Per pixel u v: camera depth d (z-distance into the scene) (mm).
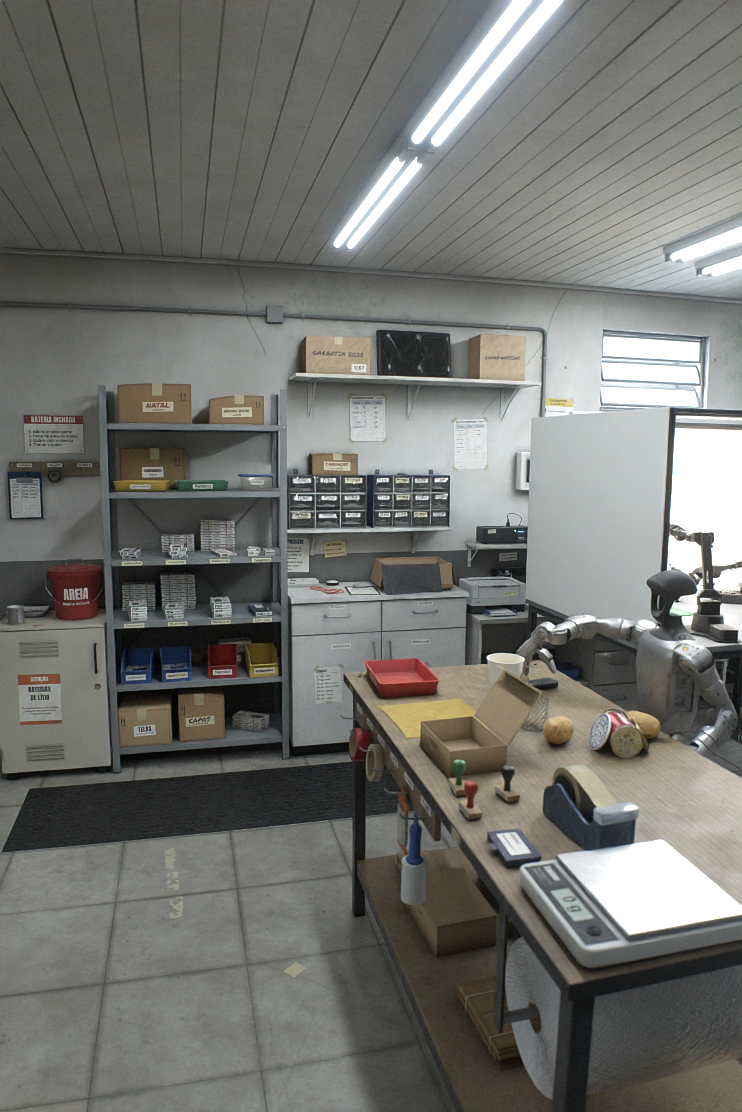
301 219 3300
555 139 2407
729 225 3185
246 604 4243
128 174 2741
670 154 2498
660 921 1129
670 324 4738
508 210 3140
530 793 1686
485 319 4431
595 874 1262
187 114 2242
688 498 4200
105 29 1761
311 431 4263
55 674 3685
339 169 2700
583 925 1138
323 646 3987
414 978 2023
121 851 3080
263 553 3964
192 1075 1944
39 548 3983
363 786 2601
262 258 3983
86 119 2265
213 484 3817
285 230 3469
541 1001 1436
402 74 1994
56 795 3564
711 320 4808
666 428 2826
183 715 3930
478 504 4571
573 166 2632
